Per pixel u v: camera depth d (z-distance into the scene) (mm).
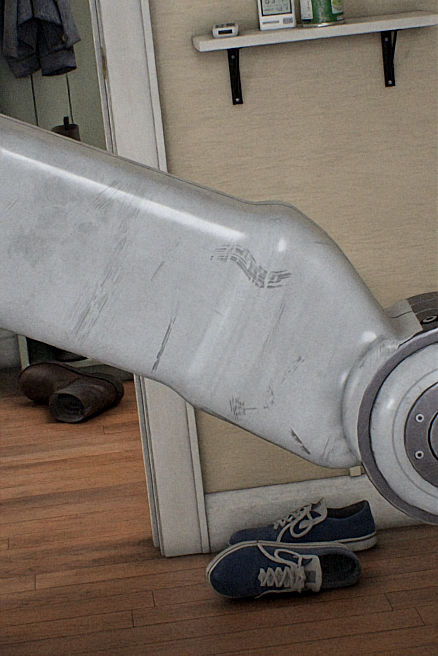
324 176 3443
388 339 700
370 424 702
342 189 3451
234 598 3308
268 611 3231
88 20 5006
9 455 4347
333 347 702
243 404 707
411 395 694
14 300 699
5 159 688
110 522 3792
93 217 693
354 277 703
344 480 3561
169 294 700
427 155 3453
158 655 3093
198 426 3522
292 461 3554
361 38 3396
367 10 3386
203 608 3277
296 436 710
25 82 5025
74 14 4999
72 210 692
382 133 3436
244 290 697
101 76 3403
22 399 4843
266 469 3552
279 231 693
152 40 3338
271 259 694
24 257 696
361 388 702
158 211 693
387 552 3453
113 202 692
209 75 3384
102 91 3409
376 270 3490
